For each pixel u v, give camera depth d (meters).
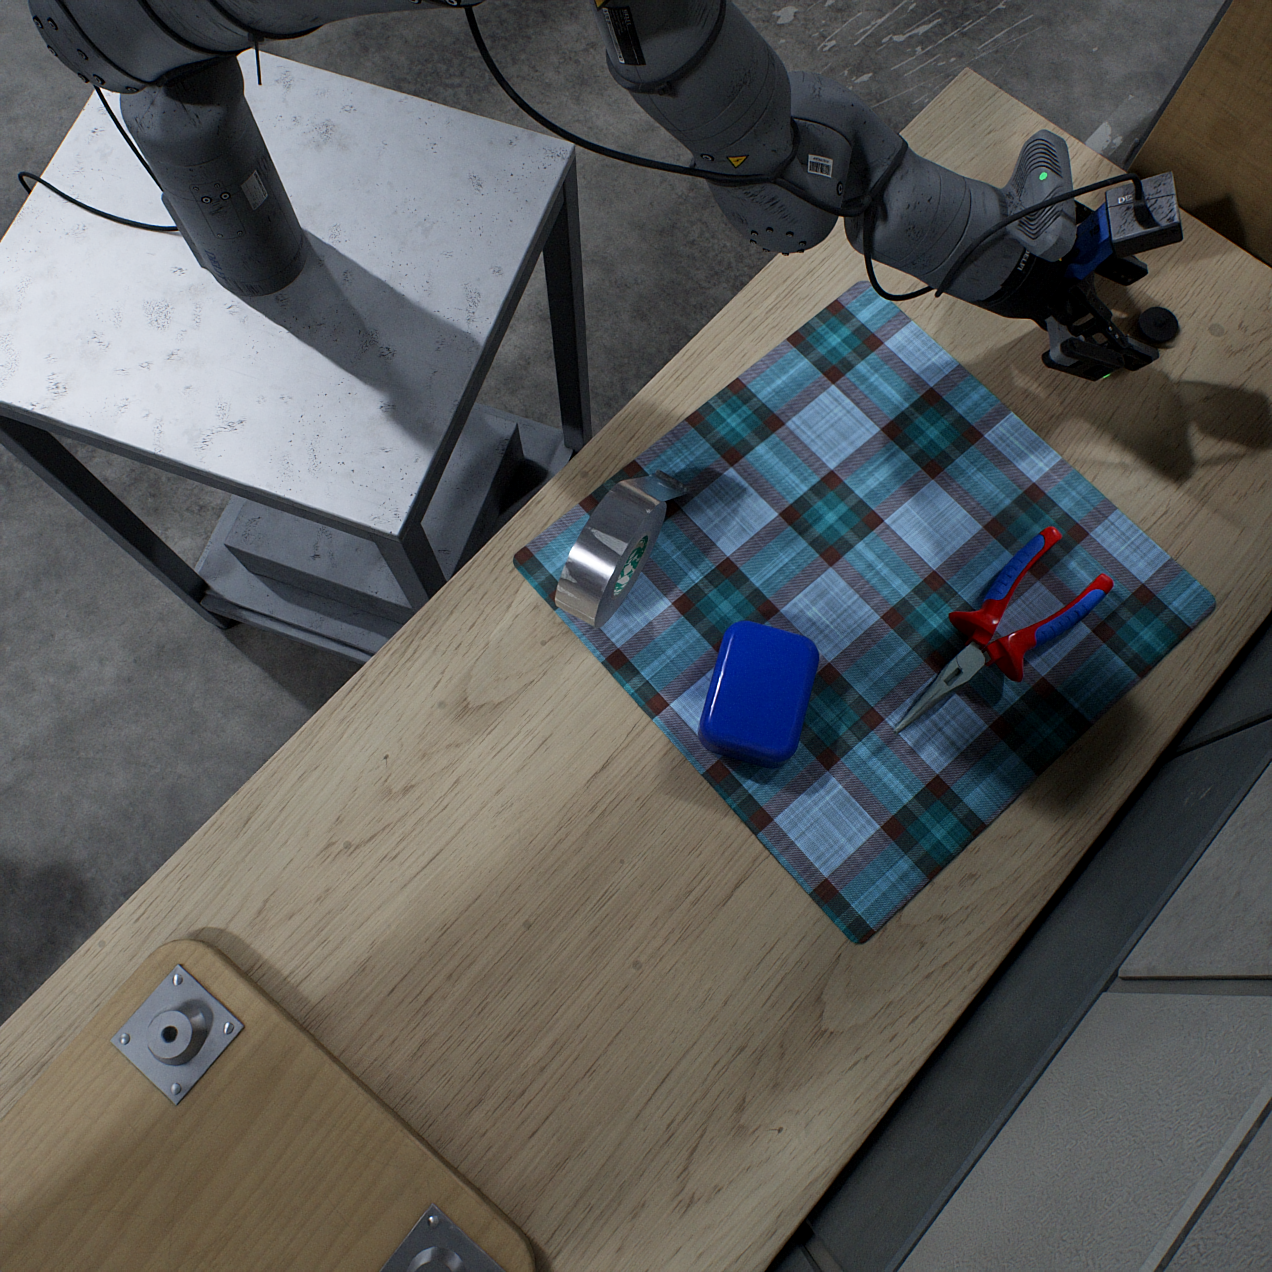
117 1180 0.681
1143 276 0.866
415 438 0.977
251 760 1.648
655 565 0.818
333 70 2.032
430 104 1.086
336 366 0.999
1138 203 0.722
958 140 0.932
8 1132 0.690
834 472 0.840
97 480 1.254
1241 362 0.867
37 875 1.600
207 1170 0.683
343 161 1.066
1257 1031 0.410
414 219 1.046
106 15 0.675
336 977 0.733
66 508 1.773
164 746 1.655
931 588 0.811
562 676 0.794
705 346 0.874
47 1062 0.719
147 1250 0.670
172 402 0.989
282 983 0.732
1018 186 0.742
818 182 0.680
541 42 2.048
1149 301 0.884
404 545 0.973
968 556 0.819
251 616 1.574
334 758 0.777
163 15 0.625
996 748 0.775
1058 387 0.861
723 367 0.869
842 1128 0.704
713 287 1.888
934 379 0.863
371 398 0.989
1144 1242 0.372
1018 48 2.037
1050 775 0.771
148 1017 0.708
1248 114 0.840
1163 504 0.831
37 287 1.026
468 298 1.019
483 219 1.045
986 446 0.845
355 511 0.956
